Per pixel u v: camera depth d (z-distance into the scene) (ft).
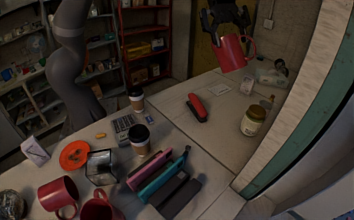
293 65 3.749
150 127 1.824
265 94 2.572
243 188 1.139
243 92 2.535
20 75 3.470
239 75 3.117
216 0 0.972
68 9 1.112
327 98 0.444
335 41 0.339
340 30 0.306
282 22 3.406
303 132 0.585
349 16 0.255
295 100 0.568
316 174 0.708
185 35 6.635
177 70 8.301
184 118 1.980
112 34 5.402
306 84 0.501
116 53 7.015
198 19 5.947
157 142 1.651
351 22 0.259
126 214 1.013
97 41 5.485
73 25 1.244
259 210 1.058
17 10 2.578
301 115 0.568
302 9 2.772
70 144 1.447
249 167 0.979
